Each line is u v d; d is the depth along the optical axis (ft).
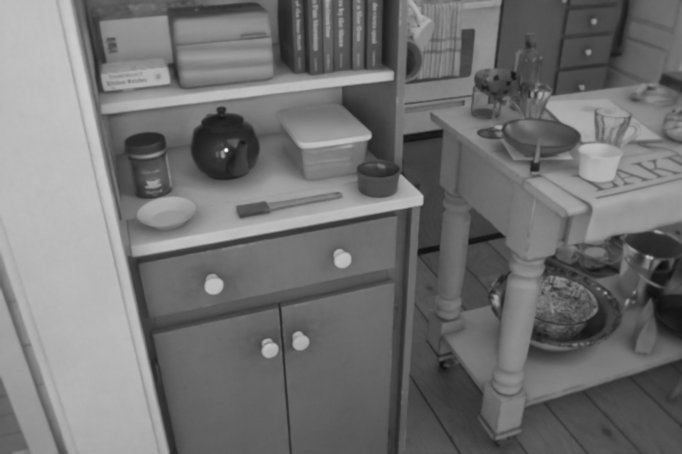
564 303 6.591
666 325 6.357
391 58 4.043
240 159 4.031
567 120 5.332
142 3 4.263
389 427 5.261
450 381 6.817
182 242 3.656
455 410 6.453
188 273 3.818
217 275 3.896
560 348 5.944
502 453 5.972
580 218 4.685
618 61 14.162
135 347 3.645
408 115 12.301
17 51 2.690
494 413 5.650
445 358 6.674
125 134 4.651
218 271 3.884
